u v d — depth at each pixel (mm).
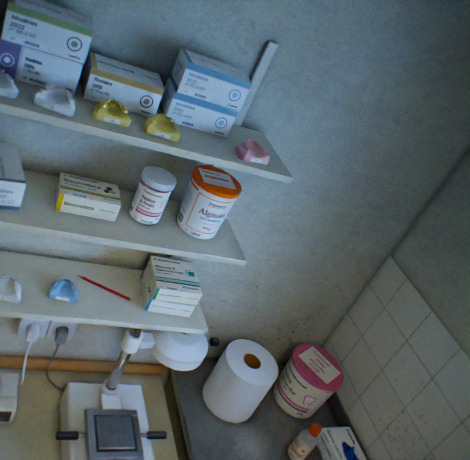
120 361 1520
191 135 1175
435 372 1597
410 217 1759
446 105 1509
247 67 1277
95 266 1498
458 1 1317
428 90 1460
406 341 1717
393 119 1490
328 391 1789
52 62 1037
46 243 1440
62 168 1314
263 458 1676
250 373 1668
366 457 1777
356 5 1253
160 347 1498
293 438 1792
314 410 1866
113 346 1767
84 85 1111
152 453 1517
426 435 1587
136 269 1561
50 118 982
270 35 1243
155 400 1812
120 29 1146
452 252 1623
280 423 1822
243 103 1320
